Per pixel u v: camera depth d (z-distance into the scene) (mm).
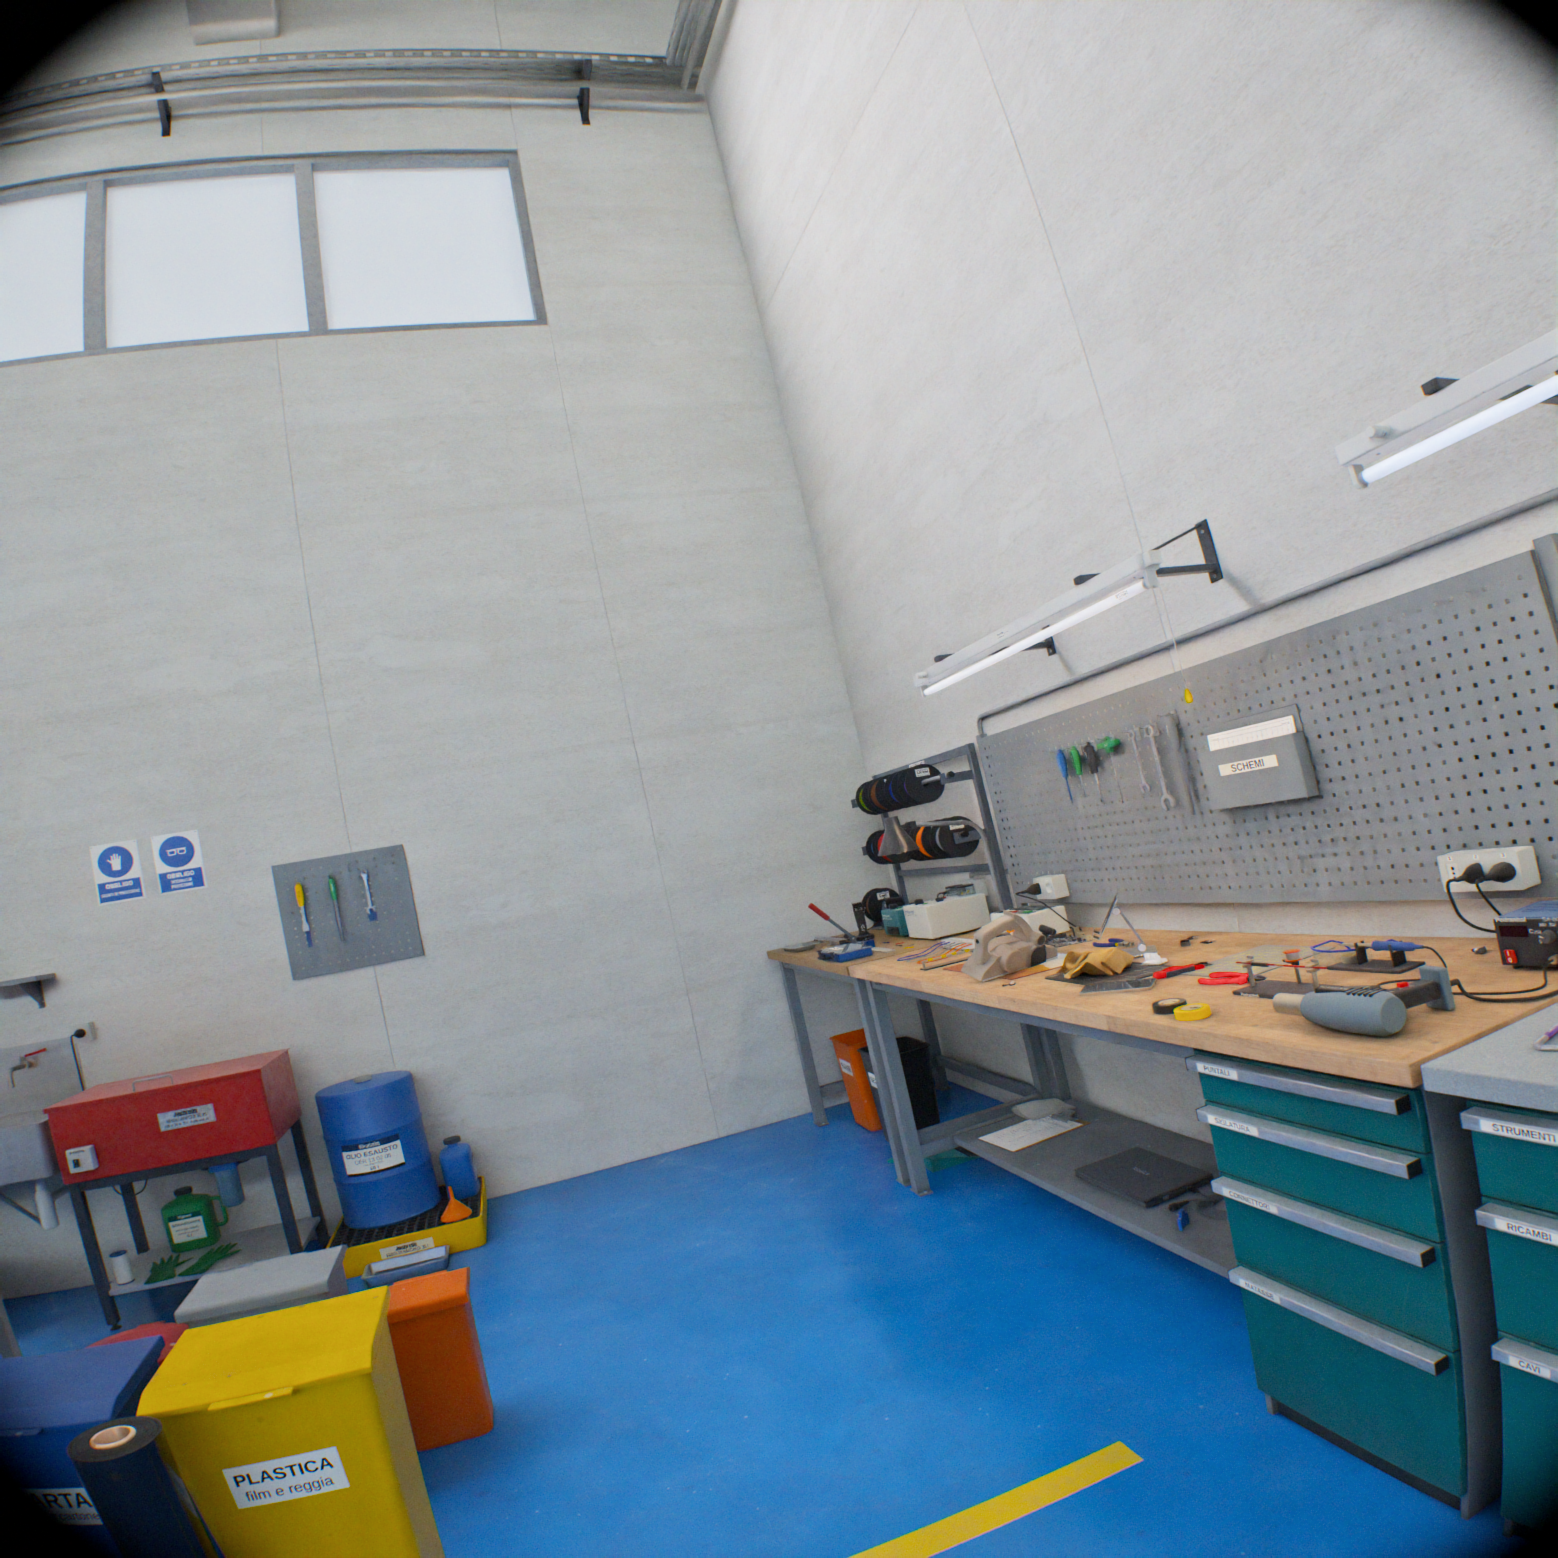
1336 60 1745
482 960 4245
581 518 4673
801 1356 2333
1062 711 3095
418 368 4525
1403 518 1912
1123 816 2899
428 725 4316
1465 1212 1305
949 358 3445
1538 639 1624
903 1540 1576
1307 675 2154
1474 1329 1287
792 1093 4587
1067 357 2828
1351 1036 1448
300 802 4103
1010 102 2776
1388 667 1945
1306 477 2123
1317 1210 1510
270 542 4208
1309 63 1807
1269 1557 1326
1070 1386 1973
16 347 4042
